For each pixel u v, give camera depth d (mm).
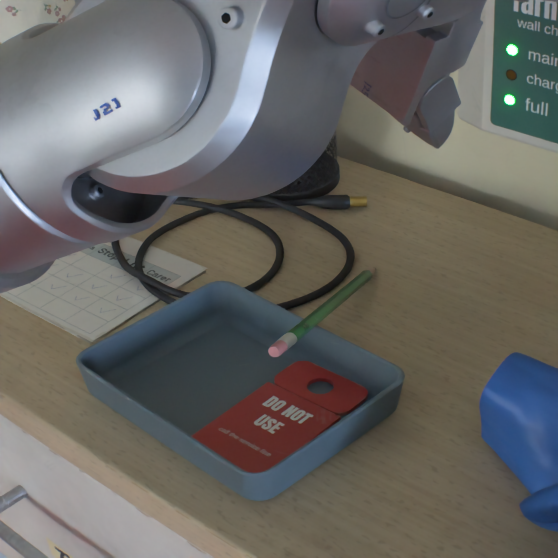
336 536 501
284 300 681
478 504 512
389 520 508
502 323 642
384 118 828
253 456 547
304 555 492
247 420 572
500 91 627
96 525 619
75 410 599
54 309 685
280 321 628
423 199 781
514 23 596
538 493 472
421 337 636
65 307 687
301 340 620
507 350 618
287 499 526
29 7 843
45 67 227
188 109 215
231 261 725
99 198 260
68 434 581
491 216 753
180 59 213
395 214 765
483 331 636
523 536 490
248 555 496
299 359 621
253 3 208
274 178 242
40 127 227
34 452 629
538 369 512
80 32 224
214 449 554
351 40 223
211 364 624
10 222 244
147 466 555
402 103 303
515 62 609
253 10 209
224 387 604
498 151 764
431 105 312
